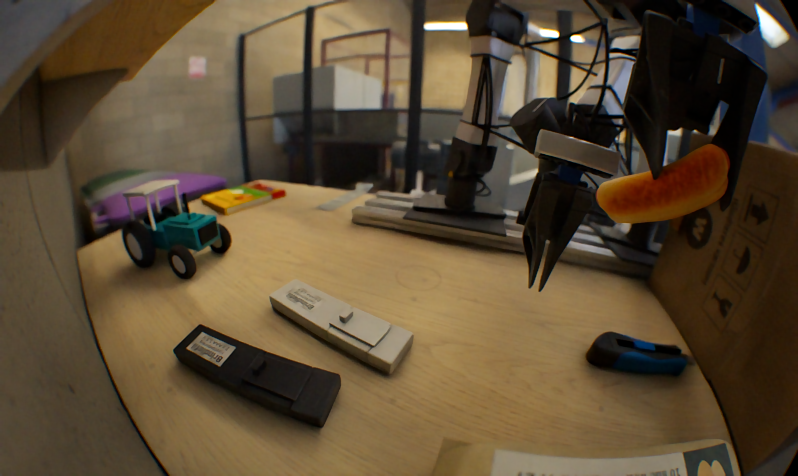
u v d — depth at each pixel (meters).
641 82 0.118
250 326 0.259
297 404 0.164
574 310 0.295
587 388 0.184
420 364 0.230
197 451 0.123
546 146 0.214
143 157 1.848
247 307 0.288
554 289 0.342
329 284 0.345
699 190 0.089
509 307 0.308
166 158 2.106
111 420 0.083
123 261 0.346
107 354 0.169
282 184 0.869
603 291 0.331
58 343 0.067
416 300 0.321
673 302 0.248
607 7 0.156
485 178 2.462
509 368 0.221
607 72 0.209
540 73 5.868
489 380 0.210
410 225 0.510
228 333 0.245
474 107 0.387
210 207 0.632
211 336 0.212
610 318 0.272
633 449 0.074
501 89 0.382
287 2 2.745
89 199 0.792
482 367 0.225
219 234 0.368
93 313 0.213
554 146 0.211
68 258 0.223
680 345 0.196
